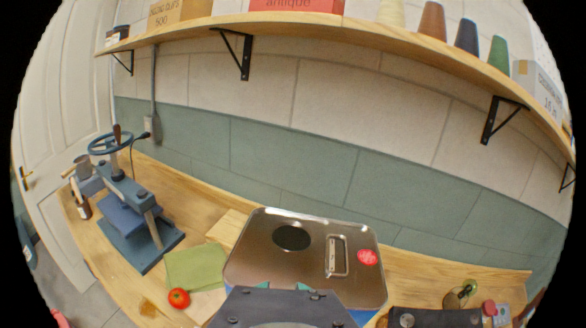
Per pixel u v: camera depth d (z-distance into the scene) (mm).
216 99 641
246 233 309
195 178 803
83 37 524
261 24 344
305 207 682
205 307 415
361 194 592
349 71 473
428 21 257
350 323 94
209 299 439
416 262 571
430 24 256
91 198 625
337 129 545
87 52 609
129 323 764
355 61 458
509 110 325
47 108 455
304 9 306
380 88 462
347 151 558
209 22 348
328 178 611
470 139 412
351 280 249
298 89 538
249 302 121
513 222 407
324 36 404
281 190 689
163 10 393
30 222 616
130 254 461
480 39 295
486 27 267
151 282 431
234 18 329
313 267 266
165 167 837
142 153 942
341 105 515
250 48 527
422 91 424
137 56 704
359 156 551
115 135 373
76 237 429
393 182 542
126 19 647
